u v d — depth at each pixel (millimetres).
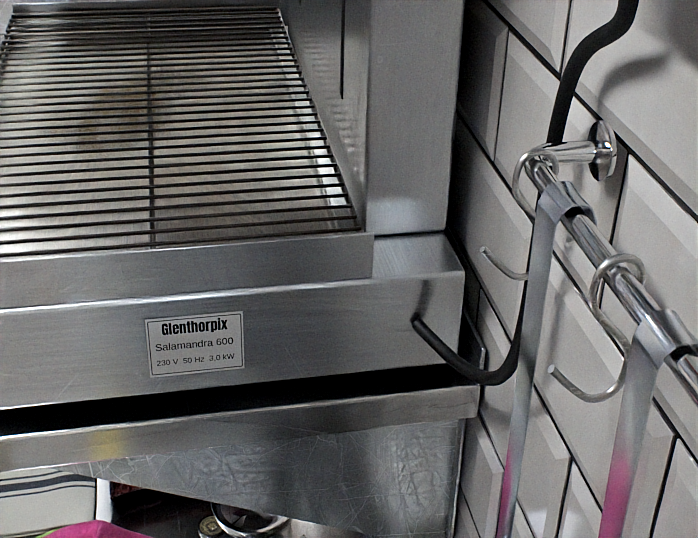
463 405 788
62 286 680
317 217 742
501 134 707
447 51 713
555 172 510
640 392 386
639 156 508
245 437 756
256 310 718
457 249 849
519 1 653
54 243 747
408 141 743
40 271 670
